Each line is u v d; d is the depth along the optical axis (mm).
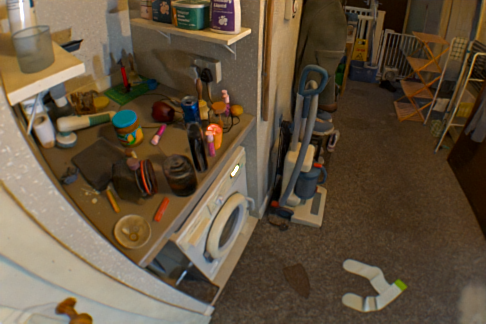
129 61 861
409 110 2272
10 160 69
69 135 440
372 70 2915
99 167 400
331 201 1202
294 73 1402
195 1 696
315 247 864
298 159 881
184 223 468
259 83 793
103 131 551
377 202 1169
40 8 467
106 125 584
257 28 721
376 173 1438
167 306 189
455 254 618
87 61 703
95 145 469
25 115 377
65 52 233
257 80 771
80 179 339
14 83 122
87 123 502
